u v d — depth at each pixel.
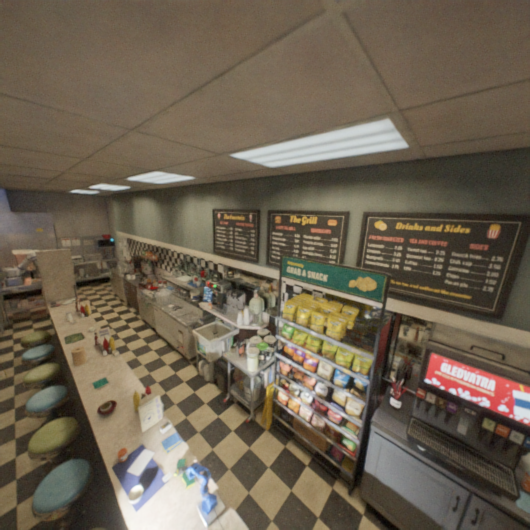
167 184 3.753
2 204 6.051
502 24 0.496
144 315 5.194
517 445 1.369
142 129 1.225
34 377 3.000
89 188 5.061
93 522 1.935
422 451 1.672
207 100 0.882
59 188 5.346
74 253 7.653
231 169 2.266
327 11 0.475
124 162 2.101
